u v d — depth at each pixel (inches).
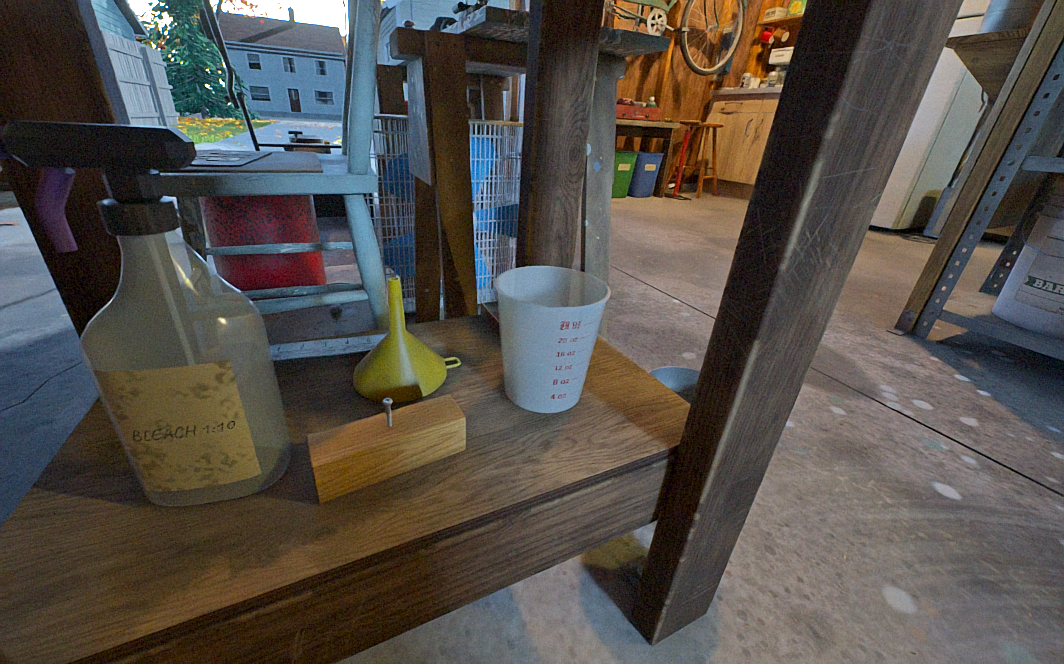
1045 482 28.08
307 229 48.29
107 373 9.54
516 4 111.63
